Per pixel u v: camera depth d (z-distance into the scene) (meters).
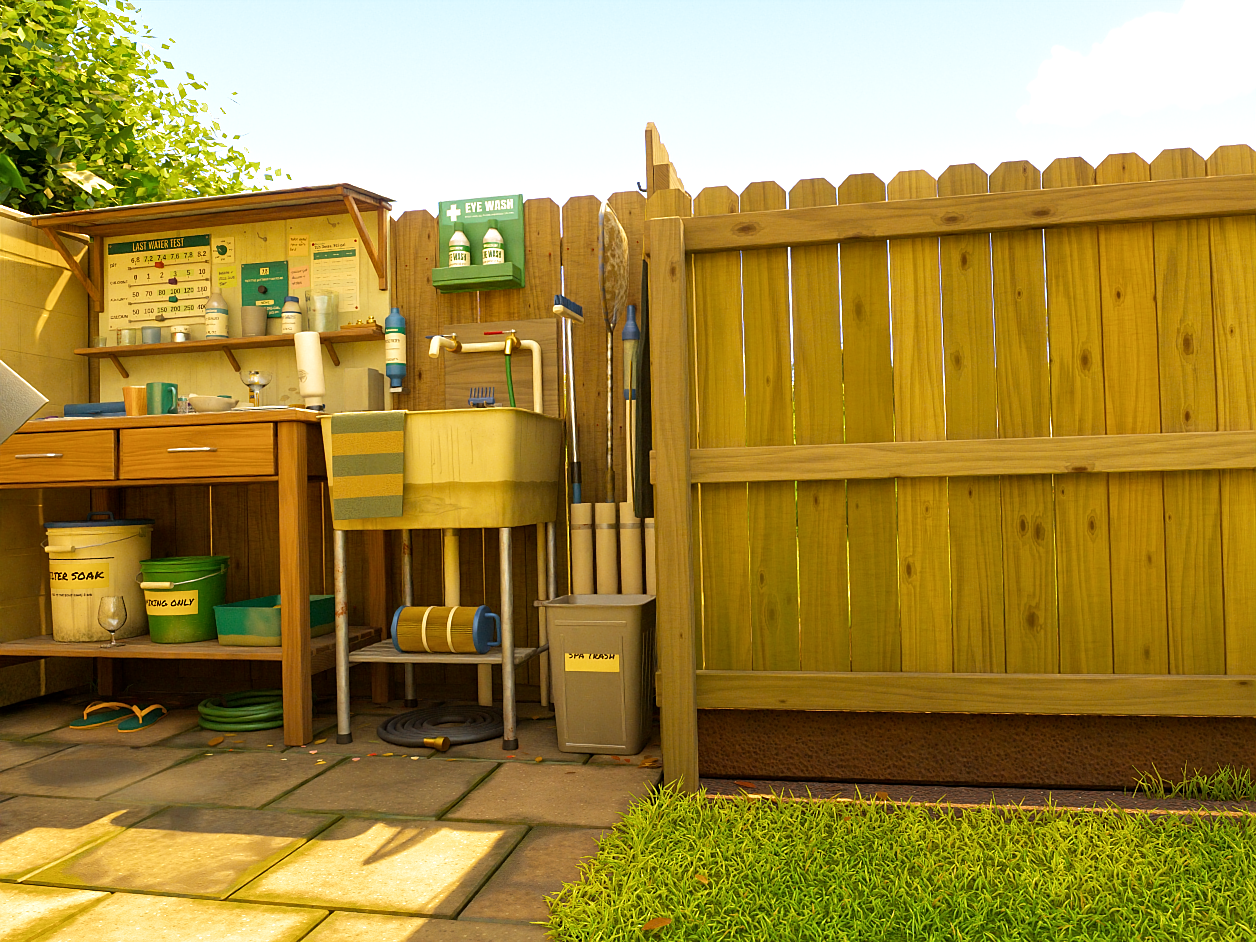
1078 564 1.884
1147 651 1.855
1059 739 1.903
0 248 2.814
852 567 1.972
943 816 1.748
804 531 1.994
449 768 2.172
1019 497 1.909
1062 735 1.902
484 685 2.783
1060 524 1.892
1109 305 1.878
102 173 13.297
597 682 2.247
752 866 1.557
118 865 1.622
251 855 1.660
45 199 12.063
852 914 1.380
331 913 1.443
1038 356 1.905
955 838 1.645
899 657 1.950
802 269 2.002
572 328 2.685
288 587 2.398
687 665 1.933
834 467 1.945
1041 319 1.904
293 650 2.393
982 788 1.927
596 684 2.248
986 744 1.932
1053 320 1.900
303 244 2.984
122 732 2.568
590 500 2.810
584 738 2.262
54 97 12.591
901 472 1.918
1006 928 1.307
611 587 2.613
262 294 3.003
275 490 3.019
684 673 1.934
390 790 2.018
